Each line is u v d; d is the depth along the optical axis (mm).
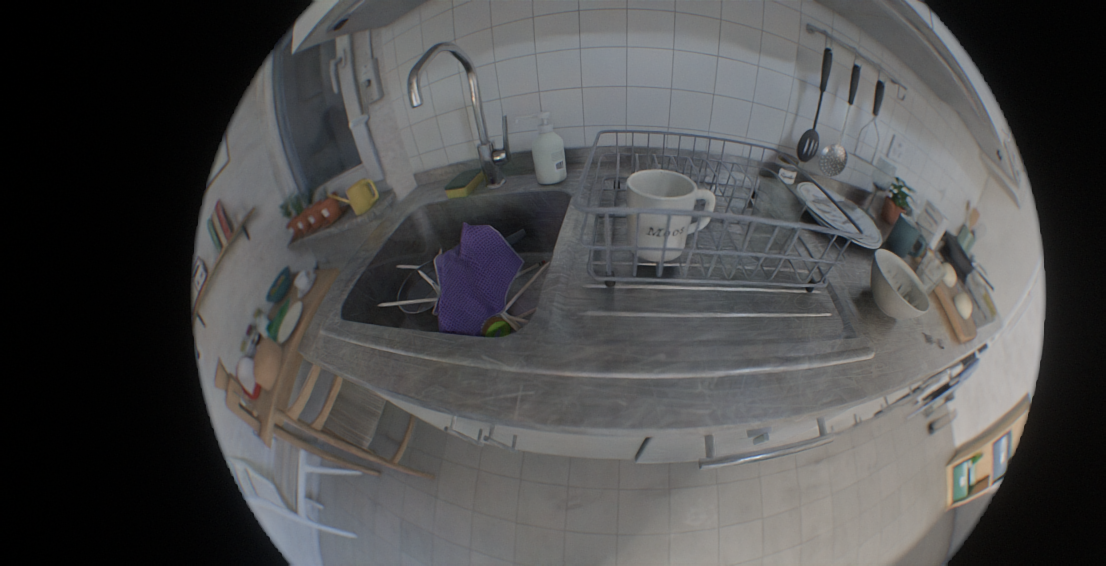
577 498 832
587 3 306
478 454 920
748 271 368
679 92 473
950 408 706
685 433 243
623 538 720
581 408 240
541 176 519
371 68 286
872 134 425
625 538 720
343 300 325
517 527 725
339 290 343
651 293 340
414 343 276
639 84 465
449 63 374
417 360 264
